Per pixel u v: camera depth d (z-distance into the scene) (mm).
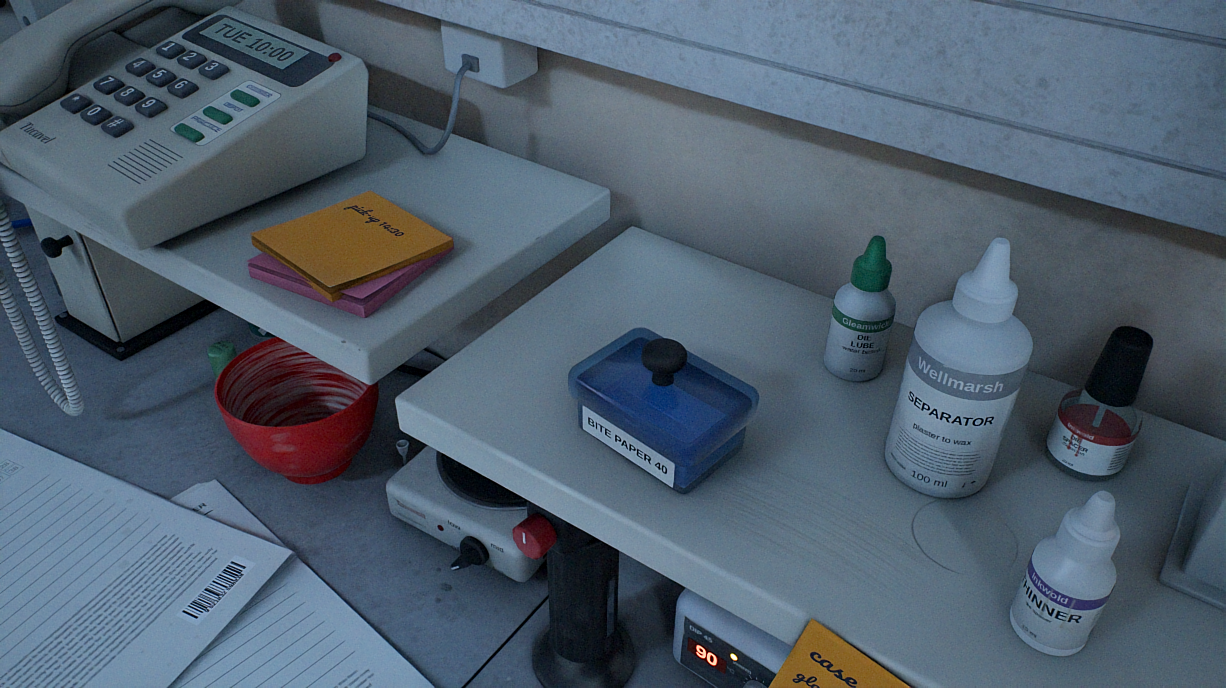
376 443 741
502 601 626
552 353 499
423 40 660
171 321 849
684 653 570
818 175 534
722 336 513
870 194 521
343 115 589
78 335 839
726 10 449
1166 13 351
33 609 613
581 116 612
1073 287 482
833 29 424
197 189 534
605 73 584
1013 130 401
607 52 500
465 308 519
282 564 637
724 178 571
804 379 485
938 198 500
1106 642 365
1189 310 456
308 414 738
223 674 579
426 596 628
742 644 532
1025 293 498
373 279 498
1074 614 345
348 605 622
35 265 928
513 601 626
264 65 589
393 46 680
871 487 427
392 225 536
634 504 416
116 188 521
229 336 845
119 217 508
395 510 664
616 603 560
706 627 544
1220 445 452
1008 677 353
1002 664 357
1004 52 388
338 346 476
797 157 536
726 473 432
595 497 419
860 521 411
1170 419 488
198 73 593
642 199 616
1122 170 385
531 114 636
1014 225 484
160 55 615
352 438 672
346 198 584
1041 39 378
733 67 462
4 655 587
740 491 423
